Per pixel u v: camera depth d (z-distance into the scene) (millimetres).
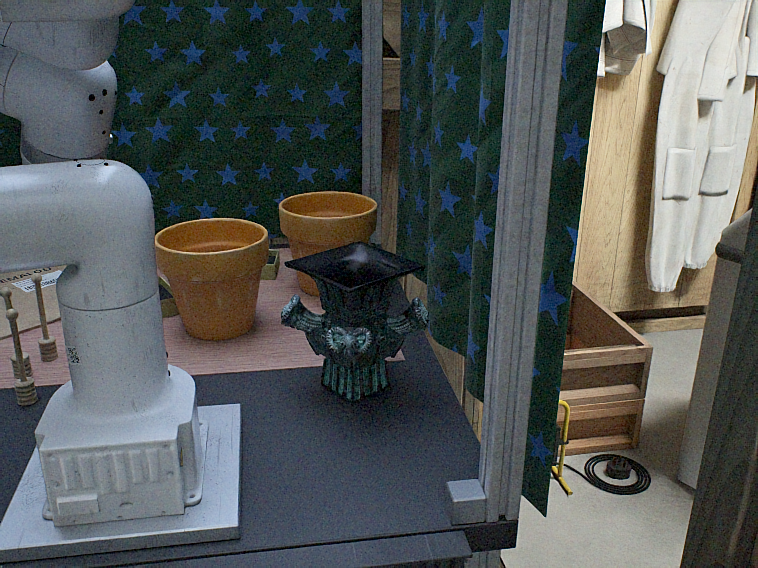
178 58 1210
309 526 637
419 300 828
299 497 672
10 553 590
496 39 684
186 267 891
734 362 695
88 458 590
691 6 2126
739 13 2106
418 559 605
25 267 564
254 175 1294
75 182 557
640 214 2449
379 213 1299
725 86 2160
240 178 1285
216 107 1234
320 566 597
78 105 651
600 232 2446
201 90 1228
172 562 600
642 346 1884
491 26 688
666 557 1614
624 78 2264
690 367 2416
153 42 1187
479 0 780
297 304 814
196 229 1003
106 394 614
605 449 1974
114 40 615
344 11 1201
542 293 604
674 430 2074
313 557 607
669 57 2188
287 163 1302
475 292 796
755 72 2171
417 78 1072
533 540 1660
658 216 2333
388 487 686
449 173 876
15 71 645
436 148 900
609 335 2068
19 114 666
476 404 1614
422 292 1470
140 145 1236
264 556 607
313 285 1083
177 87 1227
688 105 2203
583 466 1916
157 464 602
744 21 2127
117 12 472
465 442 755
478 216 765
